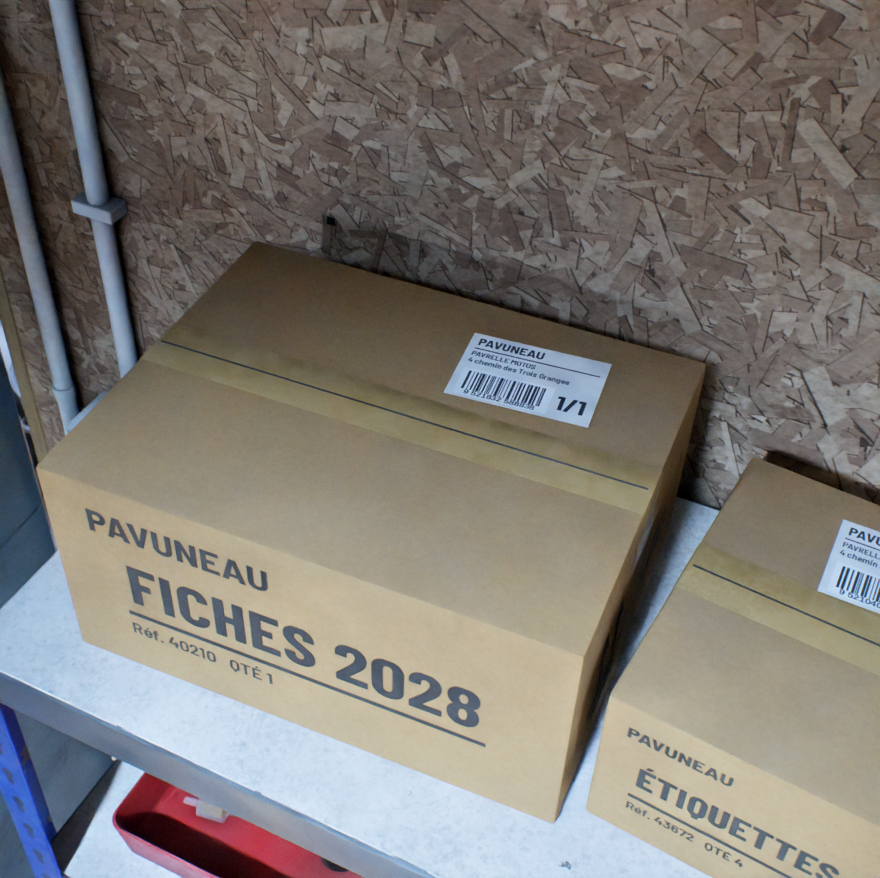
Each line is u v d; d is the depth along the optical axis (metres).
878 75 0.752
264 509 0.746
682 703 0.710
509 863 0.772
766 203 0.837
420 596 0.699
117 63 1.022
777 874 0.728
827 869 0.700
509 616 0.690
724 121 0.815
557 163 0.891
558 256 0.942
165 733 0.835
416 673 0.743
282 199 1.032
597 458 0.787
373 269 1.035
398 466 0.777
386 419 0.809
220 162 1.038
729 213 0.854
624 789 0.760
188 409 0.811
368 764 0.821
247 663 0.815
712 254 0.880
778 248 0.854
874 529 0.817
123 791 1.133
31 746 1.682
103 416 0.804
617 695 0.713
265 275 0.925
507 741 0.751
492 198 0.936
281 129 0.987
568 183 0.898
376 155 0.960
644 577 0.889
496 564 0.719
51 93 1.077
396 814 0.795
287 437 0.794
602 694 0.843
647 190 0.872
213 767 0.816
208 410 0.811
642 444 0.799
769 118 0.800
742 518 0.821
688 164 0.845
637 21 0.799
